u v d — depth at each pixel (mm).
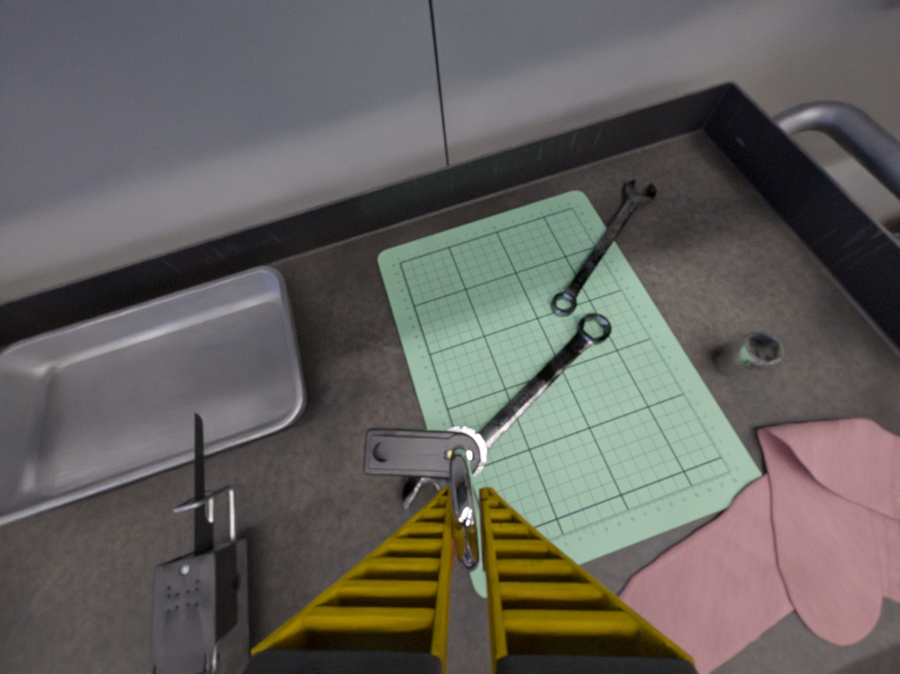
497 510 114
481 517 111
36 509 238
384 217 344
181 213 318
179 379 297
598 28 292
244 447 284
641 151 373
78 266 332
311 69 252
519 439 269
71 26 197
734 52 356
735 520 239
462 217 356
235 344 306
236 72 240
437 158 354
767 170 327
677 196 348
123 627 243
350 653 66
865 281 283
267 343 304
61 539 267
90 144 250
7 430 275
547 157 343
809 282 304
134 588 251
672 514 244
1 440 269
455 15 251
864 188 795
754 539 235
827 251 302
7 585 258
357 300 328
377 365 302
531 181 365
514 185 363
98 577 256
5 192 259
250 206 334
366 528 256
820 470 238
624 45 312
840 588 221
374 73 268
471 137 345
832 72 428
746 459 254
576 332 292
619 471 256
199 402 288
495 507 121
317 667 64
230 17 215
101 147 253
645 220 340
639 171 363
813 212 303
